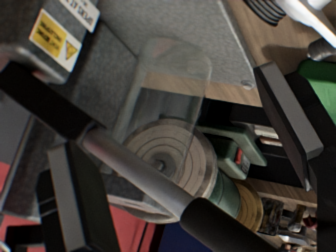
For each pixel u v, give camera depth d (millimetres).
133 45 577
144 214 843
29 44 393
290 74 145
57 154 133
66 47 436
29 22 392
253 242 337
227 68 579
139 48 582
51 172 130
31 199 479
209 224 342
